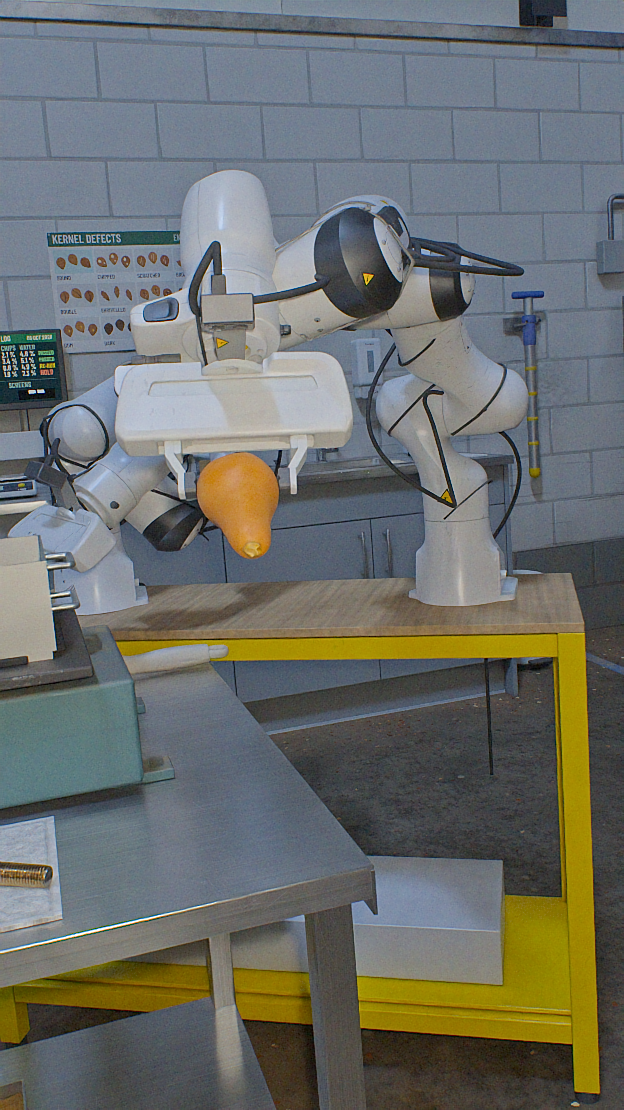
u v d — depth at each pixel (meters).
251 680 3.195
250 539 0.702
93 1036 1.453
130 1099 1.313
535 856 2.312
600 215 4.145
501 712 3.359
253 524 0.708
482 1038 1.677
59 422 1.616
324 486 3.195
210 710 1.224
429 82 3.835
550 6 3.840
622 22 4.069
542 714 3.308
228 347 0.783
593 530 4.318
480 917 1.612
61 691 0.930
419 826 2.518
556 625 1.397
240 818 0.895
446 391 1.475
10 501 2.947
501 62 3.921
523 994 1.557
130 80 3.483
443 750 3.042
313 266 0.867
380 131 3.796
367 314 0.893
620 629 4.360
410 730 3.245
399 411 1.552
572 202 4.096
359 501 3.240
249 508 0.722
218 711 1.217
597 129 4.092
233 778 0.993
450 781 2.795
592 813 2.520
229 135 3.615
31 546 1.154
